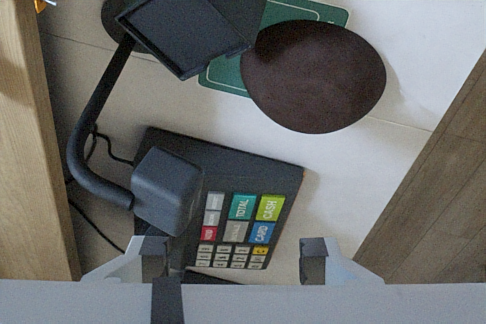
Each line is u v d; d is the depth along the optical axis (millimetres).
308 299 160
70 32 715
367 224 860
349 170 777
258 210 820
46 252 793
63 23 707
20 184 666
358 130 716
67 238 766
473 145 2057
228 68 692
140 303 158
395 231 2560
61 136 888
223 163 777
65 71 772
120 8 536
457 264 2640
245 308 156
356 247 913
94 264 1214
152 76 736
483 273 2574
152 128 807
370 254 2749
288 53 605
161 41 546
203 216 842
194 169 489
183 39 538
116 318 151
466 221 2388
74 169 506
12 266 867
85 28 704
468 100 1912
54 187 661
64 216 728
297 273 1023
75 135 531
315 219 883
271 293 163
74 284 168
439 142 2087
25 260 835
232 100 732
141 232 814
